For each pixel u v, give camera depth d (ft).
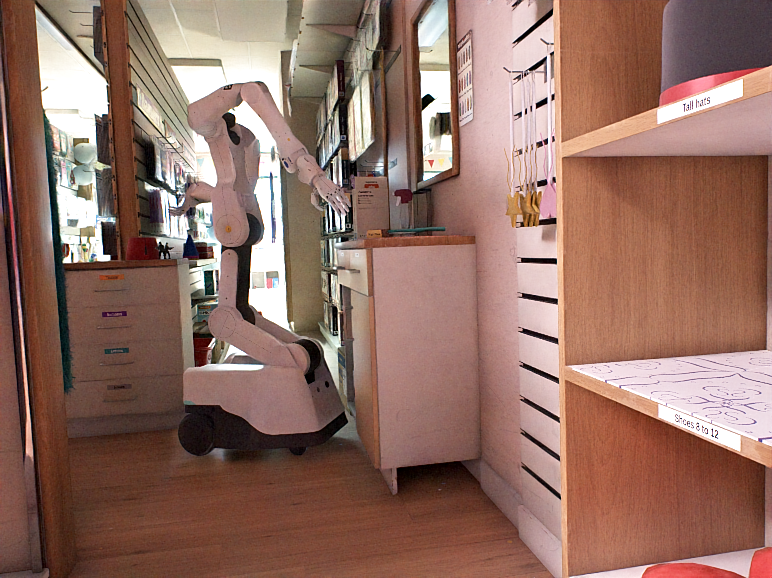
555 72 2.640
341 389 11.132
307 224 21.045
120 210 10.724
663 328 2.779
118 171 10.677
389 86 10.784
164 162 12.198
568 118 2.621
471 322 6.949
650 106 2.694
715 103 1.722
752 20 1.998
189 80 22.772
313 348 8.744
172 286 9.544
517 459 6.033
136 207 10.737
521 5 5.277
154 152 11.459
